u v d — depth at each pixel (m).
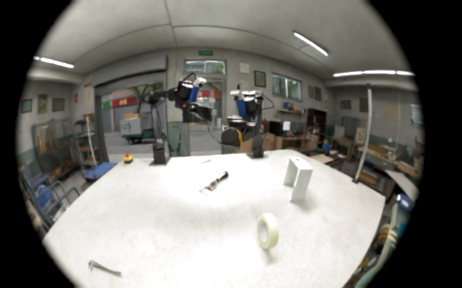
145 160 0.916
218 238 0.299
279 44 1.760
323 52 1.365
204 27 1.418
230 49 2.268
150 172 0.717
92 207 0.272
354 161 2.257
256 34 1.557
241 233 0.316
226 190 0.573
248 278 0.152
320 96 3.077
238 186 0.606
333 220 0.253
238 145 0.352
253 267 0.185
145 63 1.799
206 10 0.972
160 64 1.886
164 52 2.005
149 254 0.197
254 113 0.445
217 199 0.504
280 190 0.538
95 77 1.493
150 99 0.730
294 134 2.914
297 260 0.168
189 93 0.419
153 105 0.793
